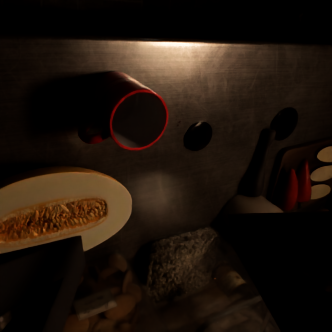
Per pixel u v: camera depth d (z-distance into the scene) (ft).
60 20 2.510
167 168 1.873
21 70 1.260
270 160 2.322
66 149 1.509
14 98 1.295
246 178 2.283
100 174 1.395
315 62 2.074
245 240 0.300
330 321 0.215
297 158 2.385
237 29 3.267
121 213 1.541
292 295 0.239
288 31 3.234
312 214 0.232
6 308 0.196
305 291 0.241
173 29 2.616
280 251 0.230
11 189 1.216
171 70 1.586
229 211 2.260
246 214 0.310
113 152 1.641
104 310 1.550
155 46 1.487
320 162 2.573
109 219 1.522
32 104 1.341
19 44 1.213
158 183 1.893
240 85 1.851
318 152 2.452
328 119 2.444
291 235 0.211
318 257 0.182
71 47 1.312
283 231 0.221
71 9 3.885
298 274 0.258
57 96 1.376
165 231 2.122
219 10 4.872
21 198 1.253
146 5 4.305
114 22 2.719
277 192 2.441
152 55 1.501
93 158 1.601
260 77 1.898
